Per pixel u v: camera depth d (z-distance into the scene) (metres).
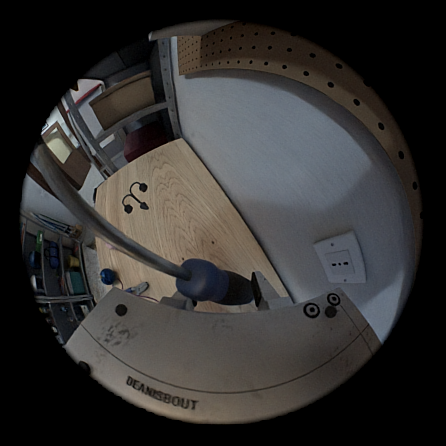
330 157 0.072
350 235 0.076
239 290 0.072
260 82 0.068
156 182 0.379
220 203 0.362
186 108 0.284
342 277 0.094
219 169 0.350
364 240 0.060
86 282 0.773
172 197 0.360
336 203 0.090
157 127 0.636
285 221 0.199
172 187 0.373
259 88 0.078
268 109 0.097
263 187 0.211
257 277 0.081
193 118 0.292
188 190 0.372
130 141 0.571
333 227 0.105
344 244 0.087
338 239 0.095
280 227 0.221
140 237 0.307
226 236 0.328
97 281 0.844
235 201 0.368
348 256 0.082
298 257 0.201
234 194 0.348
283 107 0.079
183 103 0.275
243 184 0.273
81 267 0.762
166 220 0.332
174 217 0.337
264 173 0.188
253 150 0.177
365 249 0.059
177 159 0.424
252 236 0.332
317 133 0.069
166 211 0.342
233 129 0.184
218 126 0.217
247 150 0.191
